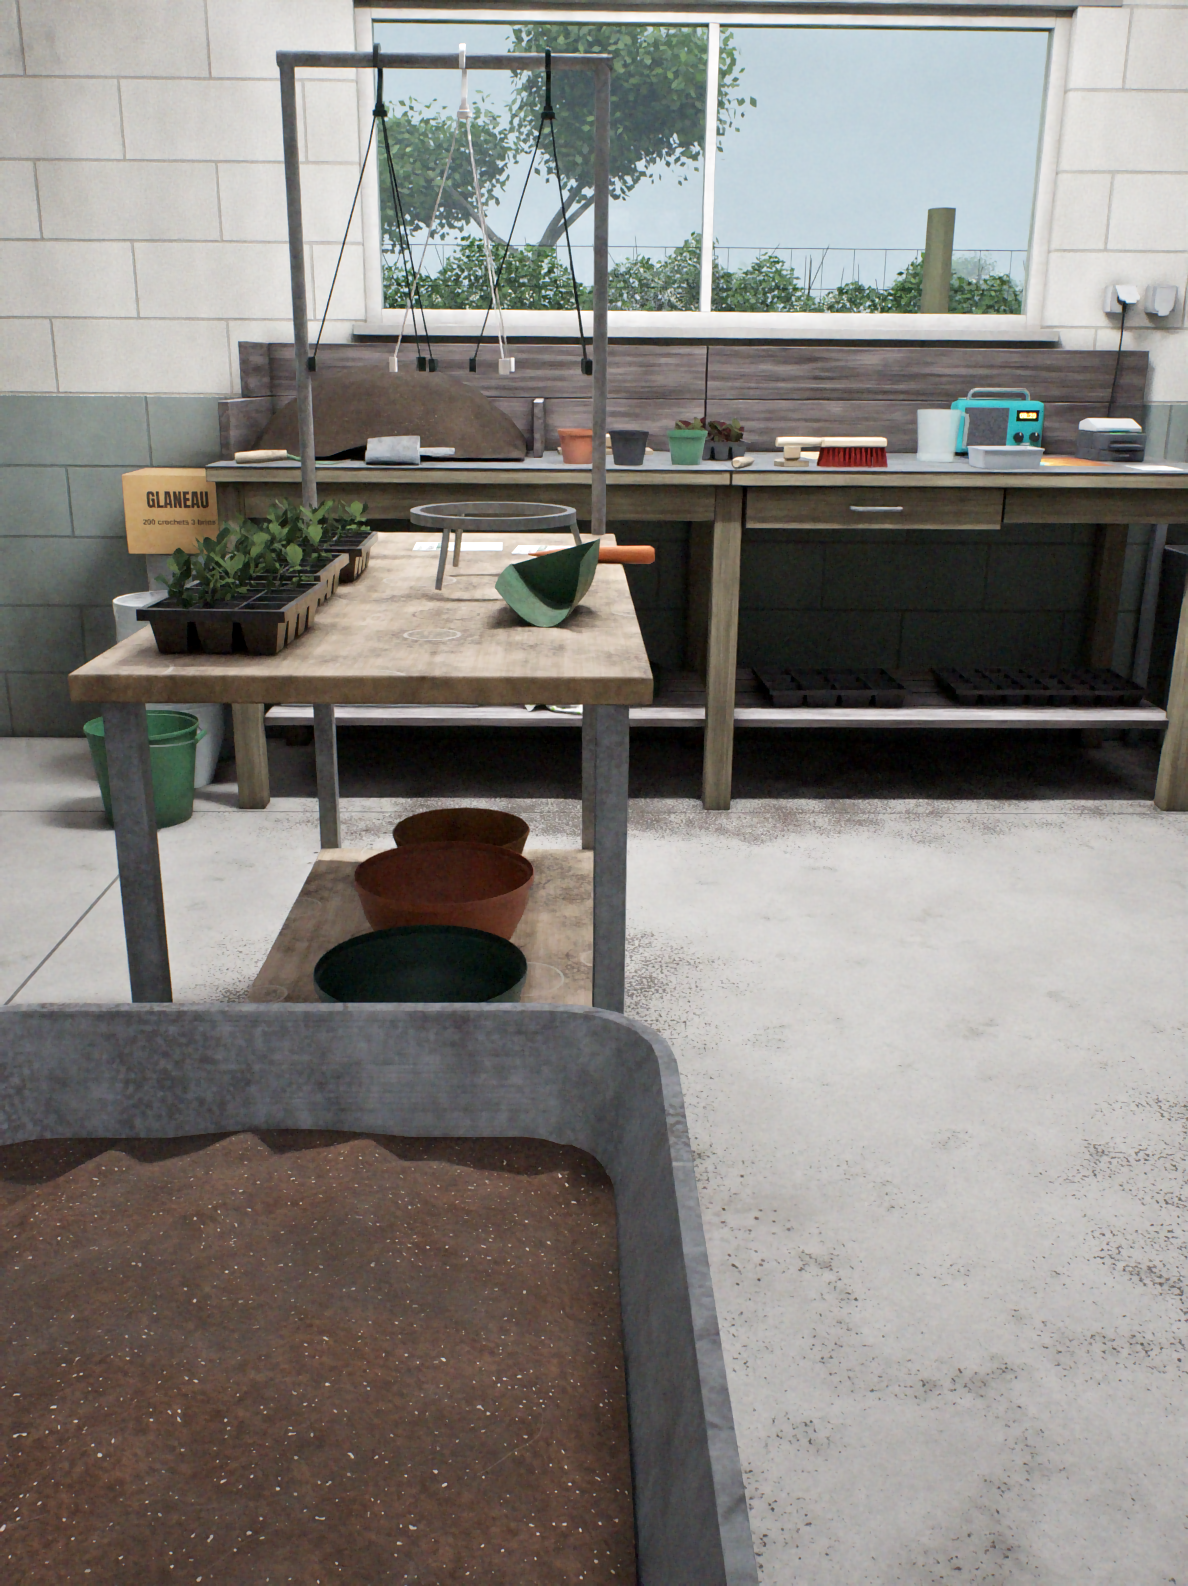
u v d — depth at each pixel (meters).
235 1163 1.075
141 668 1.376
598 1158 1.128
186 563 1.431
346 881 2.446
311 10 3.743
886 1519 1.426
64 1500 0.716
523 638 1.543
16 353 3.997
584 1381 0.861
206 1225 0.963
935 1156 2.082
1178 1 3.774
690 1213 0.889
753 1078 2.305
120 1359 0.817
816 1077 2.310
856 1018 2.521
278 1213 0.996
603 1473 0.798
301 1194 1.025
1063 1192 1.994
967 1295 1.771
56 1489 0.719
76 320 3.973
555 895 2.390
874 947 2.829
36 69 3.775
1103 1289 1.785
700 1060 2.363
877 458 3.500
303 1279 0.910
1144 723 3.685
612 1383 0.871
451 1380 0.831
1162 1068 2.350
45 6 3.729
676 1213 0.894
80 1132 1.159
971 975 2.703
